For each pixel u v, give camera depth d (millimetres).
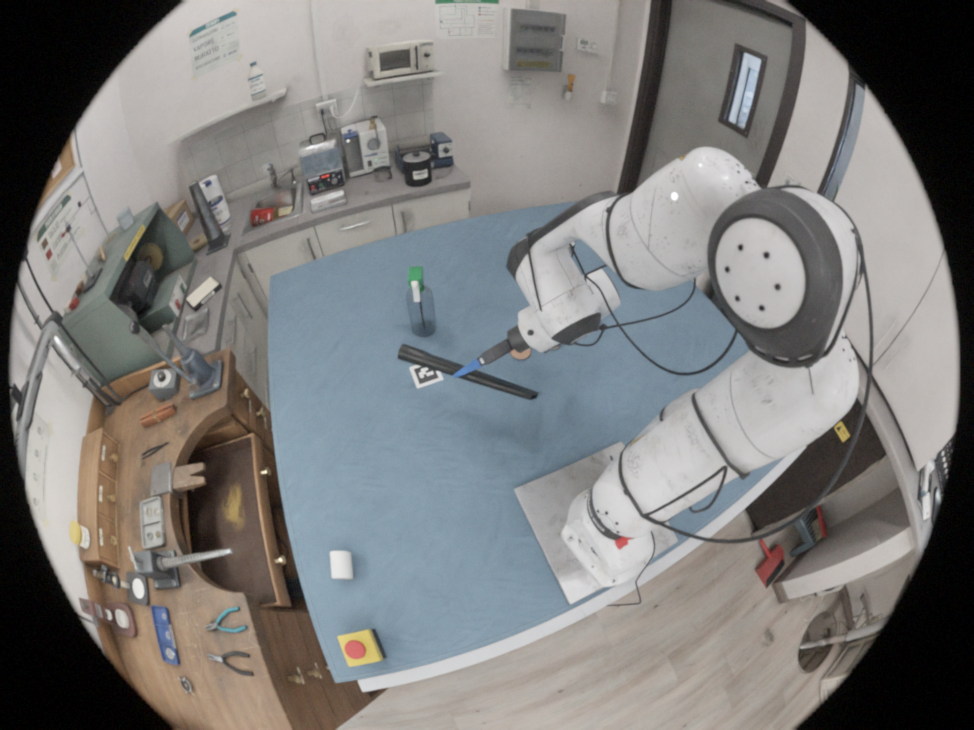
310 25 947
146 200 1130
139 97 709
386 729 918
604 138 2013
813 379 196
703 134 1530
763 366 243
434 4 1070
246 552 778
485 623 612
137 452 679
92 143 534
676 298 1152
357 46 1137
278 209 1459
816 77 623
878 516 780
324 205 1324
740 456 282
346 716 605
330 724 512
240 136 1227
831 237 135
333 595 627
